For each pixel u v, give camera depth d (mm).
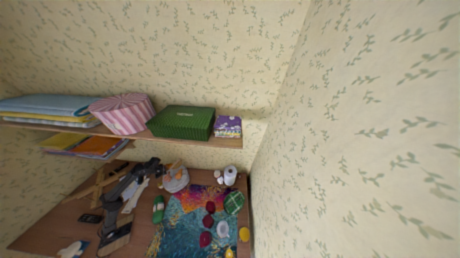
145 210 798
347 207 177
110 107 409
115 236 637
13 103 451
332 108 226
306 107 314
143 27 385
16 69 521
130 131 477
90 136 782
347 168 184
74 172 887
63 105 461
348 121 190
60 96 543
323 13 264
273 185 497
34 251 577
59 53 458
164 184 876
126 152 1060
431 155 102
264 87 518
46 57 473
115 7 349
